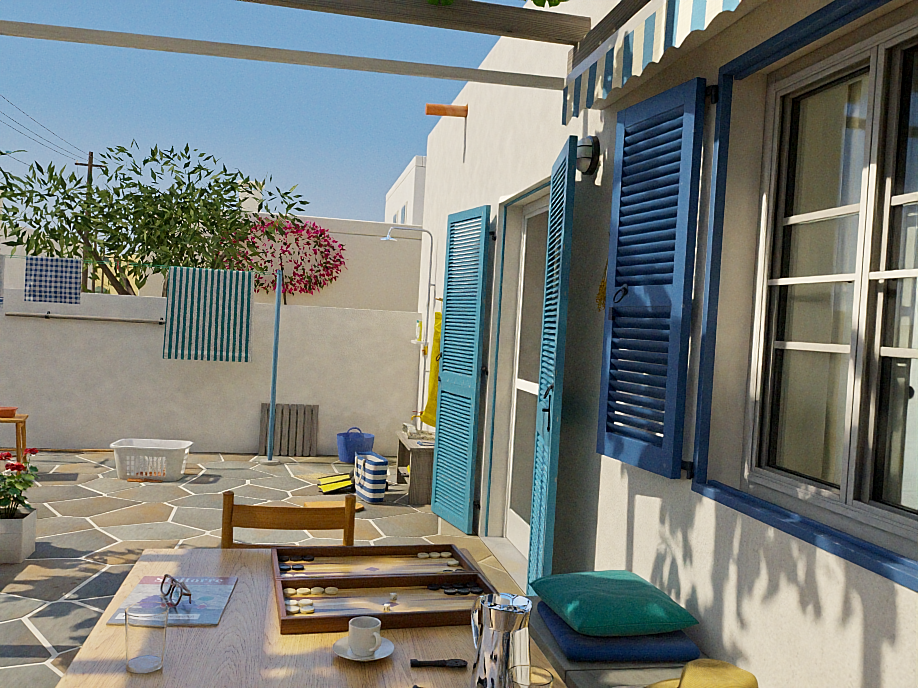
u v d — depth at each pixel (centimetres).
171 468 617.2
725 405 245.4
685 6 221.0
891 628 161.4
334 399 776.5
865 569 169.5
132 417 739.4
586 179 349.7
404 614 160.0
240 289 720.7
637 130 274.1
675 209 249.0
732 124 242.5
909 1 187.4
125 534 470.3
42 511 510.2
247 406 760.0
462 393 526.7
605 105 323.5
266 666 139.4
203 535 477.8
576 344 351.3
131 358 737.3
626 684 207.8
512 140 479.1
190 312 712.2
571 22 352.2
